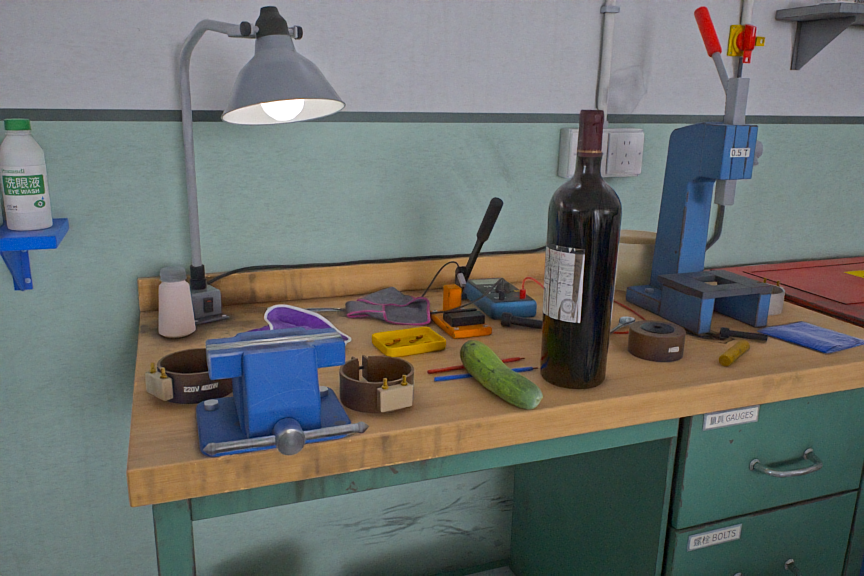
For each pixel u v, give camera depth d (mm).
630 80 1513
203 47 1213
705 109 1598
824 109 1716
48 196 1113
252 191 1301
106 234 1234
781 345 1159
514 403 900
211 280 1281
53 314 1237
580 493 1320
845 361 1093
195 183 1193
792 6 1609
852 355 1120
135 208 1239
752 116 1647
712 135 1193
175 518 805
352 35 1293
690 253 1305
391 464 851
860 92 1741
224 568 1471
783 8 1602
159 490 759
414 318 1245
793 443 1130
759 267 1673
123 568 1396
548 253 949
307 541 1523
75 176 1195
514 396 895
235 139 1268
